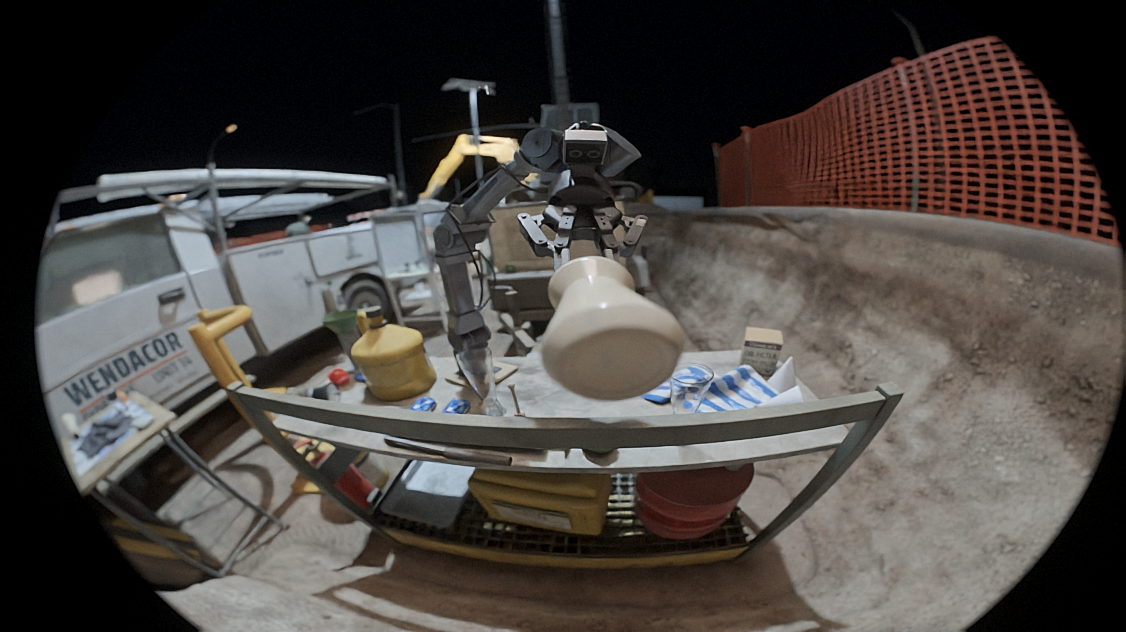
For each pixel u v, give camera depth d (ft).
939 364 2.115
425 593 1.739
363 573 1.845
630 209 16.915
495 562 2.506
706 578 2.123
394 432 1.243
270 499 2.784
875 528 1.774
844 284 3.908
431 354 8.278
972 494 1.072
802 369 4.242
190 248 3.274
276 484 3.133
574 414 1.875
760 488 3.307
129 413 1.232
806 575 1.816
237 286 4.503
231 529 1.924
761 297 6.494
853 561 1.606
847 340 3.752
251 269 4.815
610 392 0.520
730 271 8.083
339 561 1.957
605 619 1.585
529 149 1.156
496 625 1.337
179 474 2.444
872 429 1.099
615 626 1.463
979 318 1.621
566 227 0.929
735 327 7.013
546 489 2.058
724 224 8.975
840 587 1.350
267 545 1.945
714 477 1.927
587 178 0.997
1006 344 1.291
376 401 2.032
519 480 2.114
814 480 1.443
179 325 3.074
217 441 3.738
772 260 6.188
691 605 1.800
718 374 2.208
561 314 0.499
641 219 0.998
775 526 1.717
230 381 2.439
